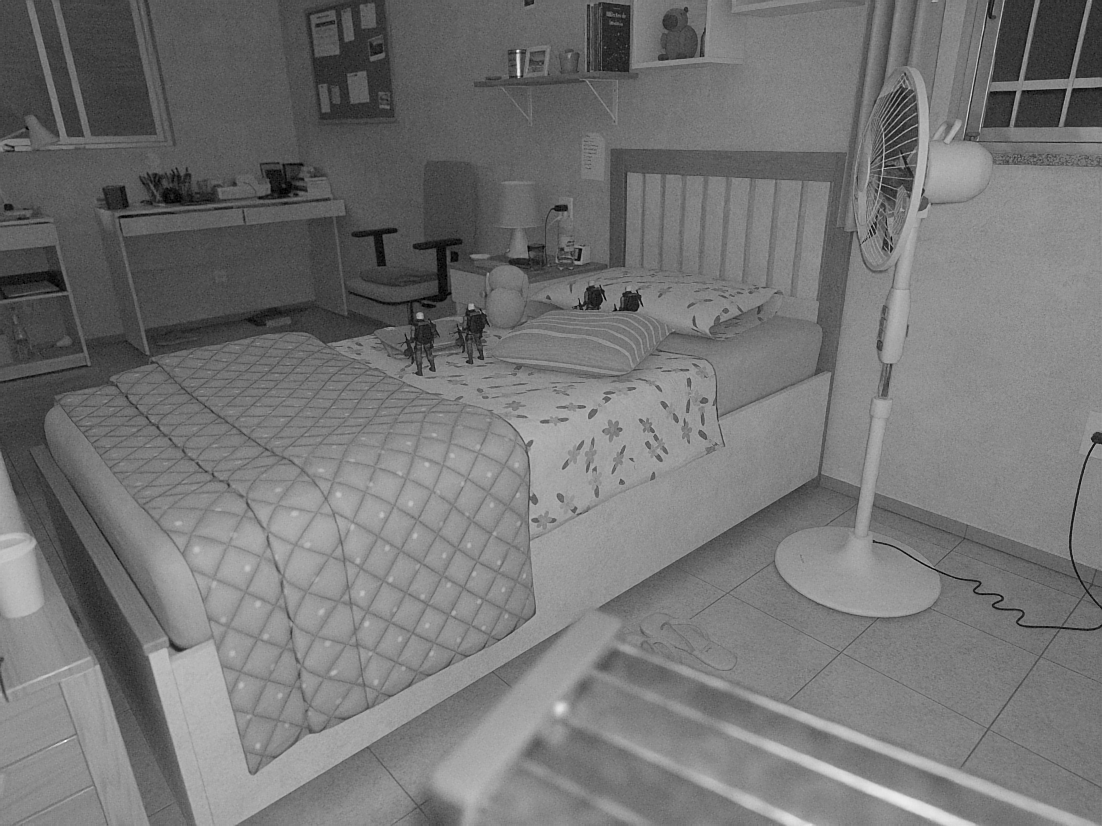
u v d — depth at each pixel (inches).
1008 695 61.07
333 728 52.14
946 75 73.02
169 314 174.05
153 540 44.22
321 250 186.38
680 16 87.32
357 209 169.09
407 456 50.96
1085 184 67.02
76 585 70.05
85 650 40.98
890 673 63.72
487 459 53.70
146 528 45.56
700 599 74.03
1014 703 60.24
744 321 89.37
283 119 179.44
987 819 17.17
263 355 73.80
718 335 83.82
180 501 46.14
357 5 146.10
